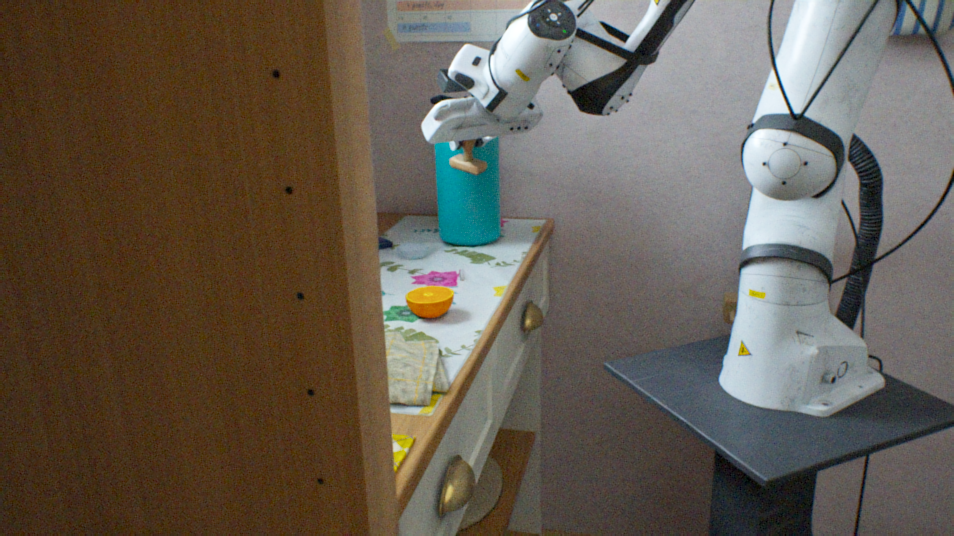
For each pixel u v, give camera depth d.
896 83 1.419
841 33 0.835
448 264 1.340
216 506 0.515
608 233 1.636
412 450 0.763
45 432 0.530
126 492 0.531
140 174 0.447
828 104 0.841
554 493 1.875
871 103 1.439
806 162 0.823
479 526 1.459
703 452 1.747
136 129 0.438
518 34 1.029
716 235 1.584
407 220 1.645
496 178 1.427
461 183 1.396
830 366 0.986
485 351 1.021
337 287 0.440
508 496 1.549
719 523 1.123
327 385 0.463
